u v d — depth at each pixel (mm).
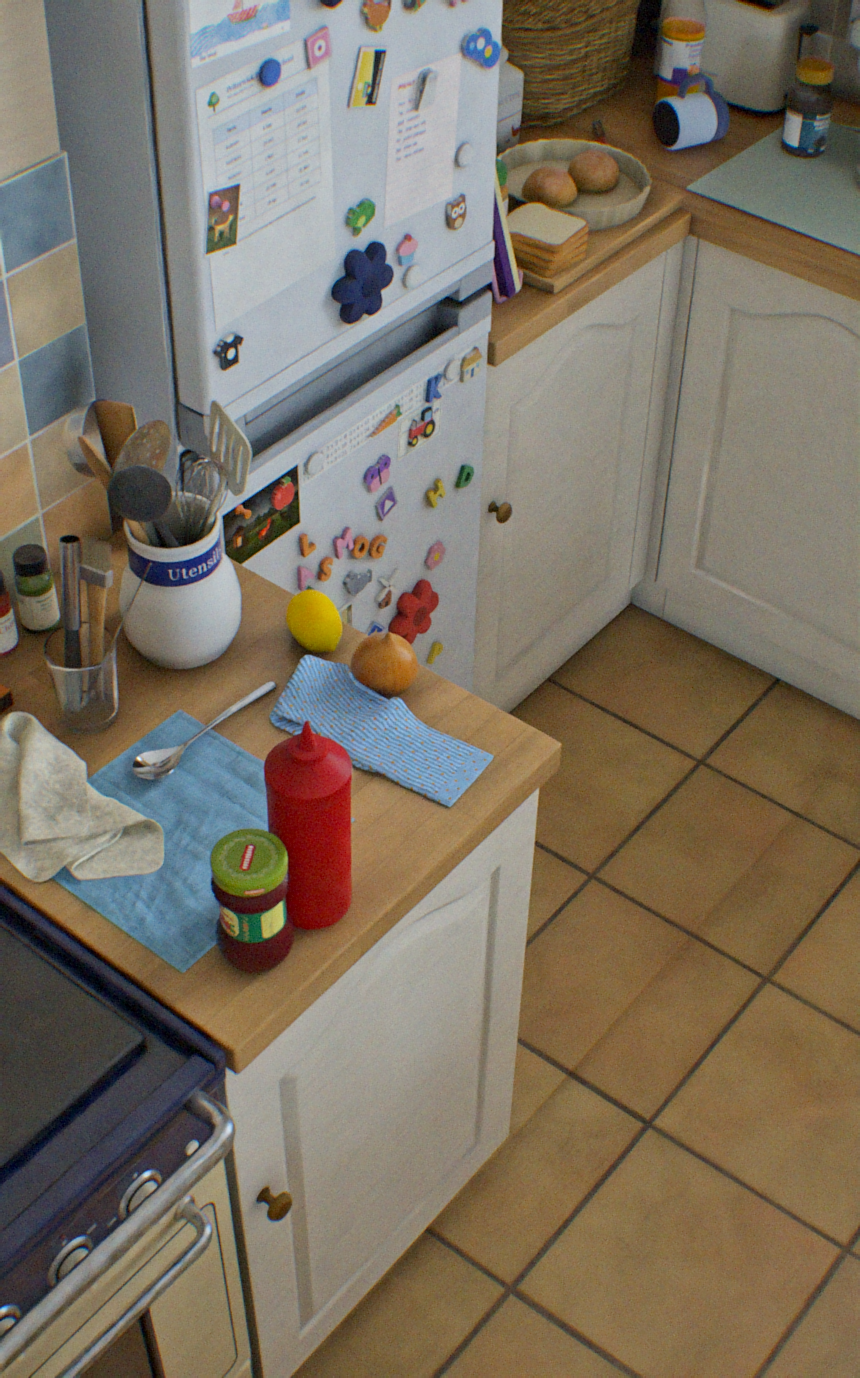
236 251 1888
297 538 2241
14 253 1762
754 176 2828
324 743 1544
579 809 3016
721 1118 2560
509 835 1905
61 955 1646
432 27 1986
